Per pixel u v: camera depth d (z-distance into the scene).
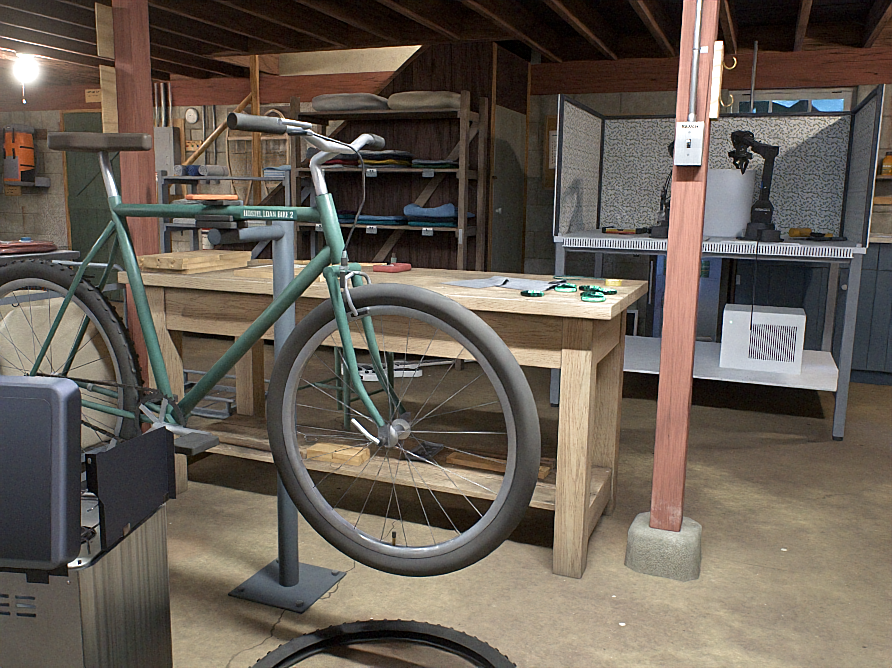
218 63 6.503
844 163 4.447
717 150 4.685
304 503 1.824
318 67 6.479
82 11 4.713
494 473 2.626
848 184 4.427
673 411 2.280
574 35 5.681
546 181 5.889
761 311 4.016
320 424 3.760
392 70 6.236
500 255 5.490
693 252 2.194
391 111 4.870
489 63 5.018
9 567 1.332
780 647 1.952
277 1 4.499
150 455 1.503
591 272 5.877
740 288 4.949
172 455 1.570
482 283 2.512
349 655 1.886
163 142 7.046
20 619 1.348
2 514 1.274
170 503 2.780
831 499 2.928
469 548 1.678
